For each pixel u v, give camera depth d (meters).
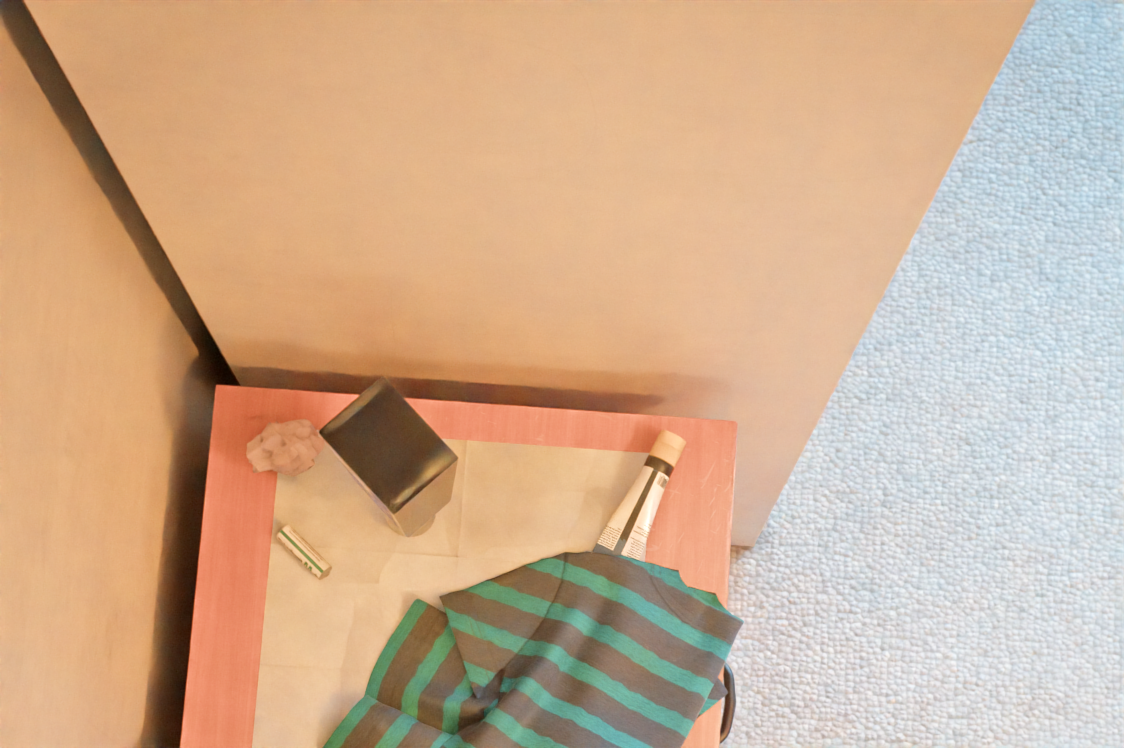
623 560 1.242
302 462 1.231
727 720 1.321
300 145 0.947
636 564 1.242
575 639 1.234
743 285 1.103
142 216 1.166
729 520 1.255
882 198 0.963
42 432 0.984
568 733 1.209
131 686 1.224
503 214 1.019
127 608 1.198
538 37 0.816
